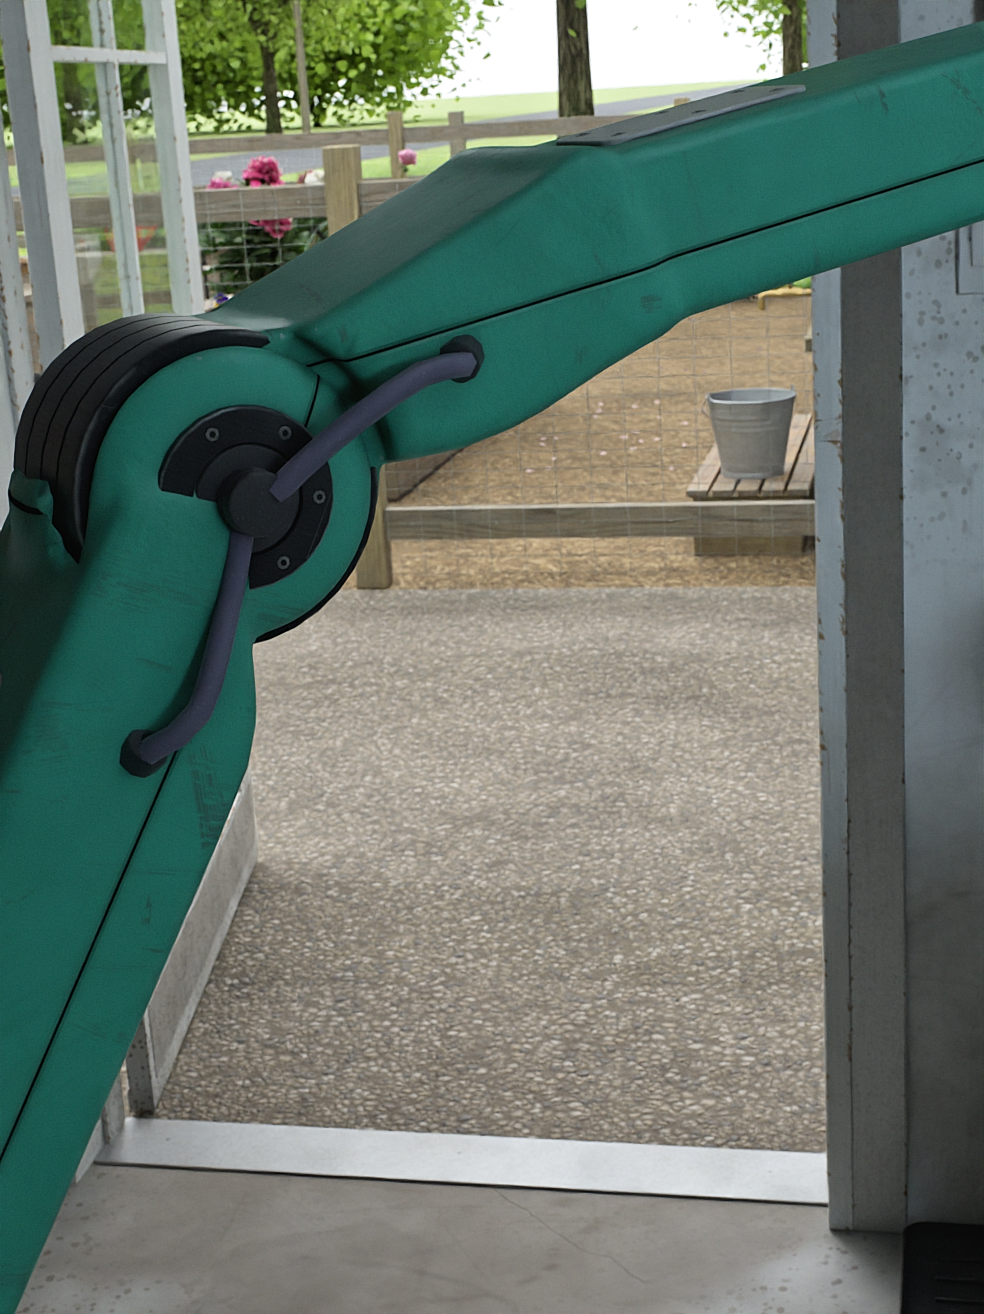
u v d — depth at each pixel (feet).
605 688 15.780
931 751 7.670
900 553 7.443
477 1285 8.047
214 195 18.703
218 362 1.528
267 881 12.325
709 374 31.704
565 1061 9.836
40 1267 8.361
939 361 7.260
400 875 12.289
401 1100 9.556
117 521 1.499
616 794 13.444
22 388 8.397
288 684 16.415
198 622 1.537
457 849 12.651
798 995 10.380
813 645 16.601
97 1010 1.569
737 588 18.569
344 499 1.592
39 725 1.501
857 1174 8.186
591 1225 8.418
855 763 7.704
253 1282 8.162
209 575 1.533
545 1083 9.633
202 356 1.526
